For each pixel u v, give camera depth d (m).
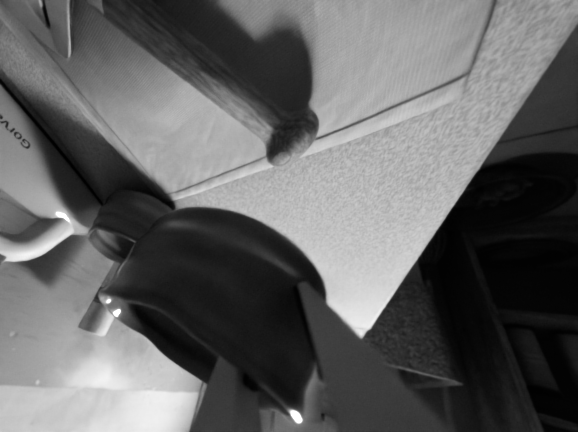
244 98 0.098
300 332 0.065
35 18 0.109
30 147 0.181
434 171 0.115
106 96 0.141
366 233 0.172
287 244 0.075
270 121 0.102
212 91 0.099
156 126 0.149
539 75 0.077
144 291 0.065
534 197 0.711
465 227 0.844
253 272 0.065
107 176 0.226
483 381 0.755
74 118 0.170
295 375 0.061
